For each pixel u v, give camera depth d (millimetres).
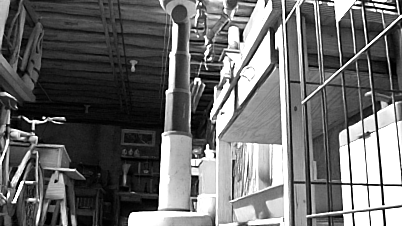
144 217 1623
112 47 4906
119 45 4917
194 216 1560
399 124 745
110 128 8330
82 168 8032
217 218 2246
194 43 4740
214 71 5656
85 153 8121
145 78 5901
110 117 7900
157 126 8471
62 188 3769
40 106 7136
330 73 1317
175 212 1566
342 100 1572
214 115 2368
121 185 7478
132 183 8088
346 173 942
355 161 902
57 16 4259
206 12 2205
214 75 5670
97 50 4999
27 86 3339
